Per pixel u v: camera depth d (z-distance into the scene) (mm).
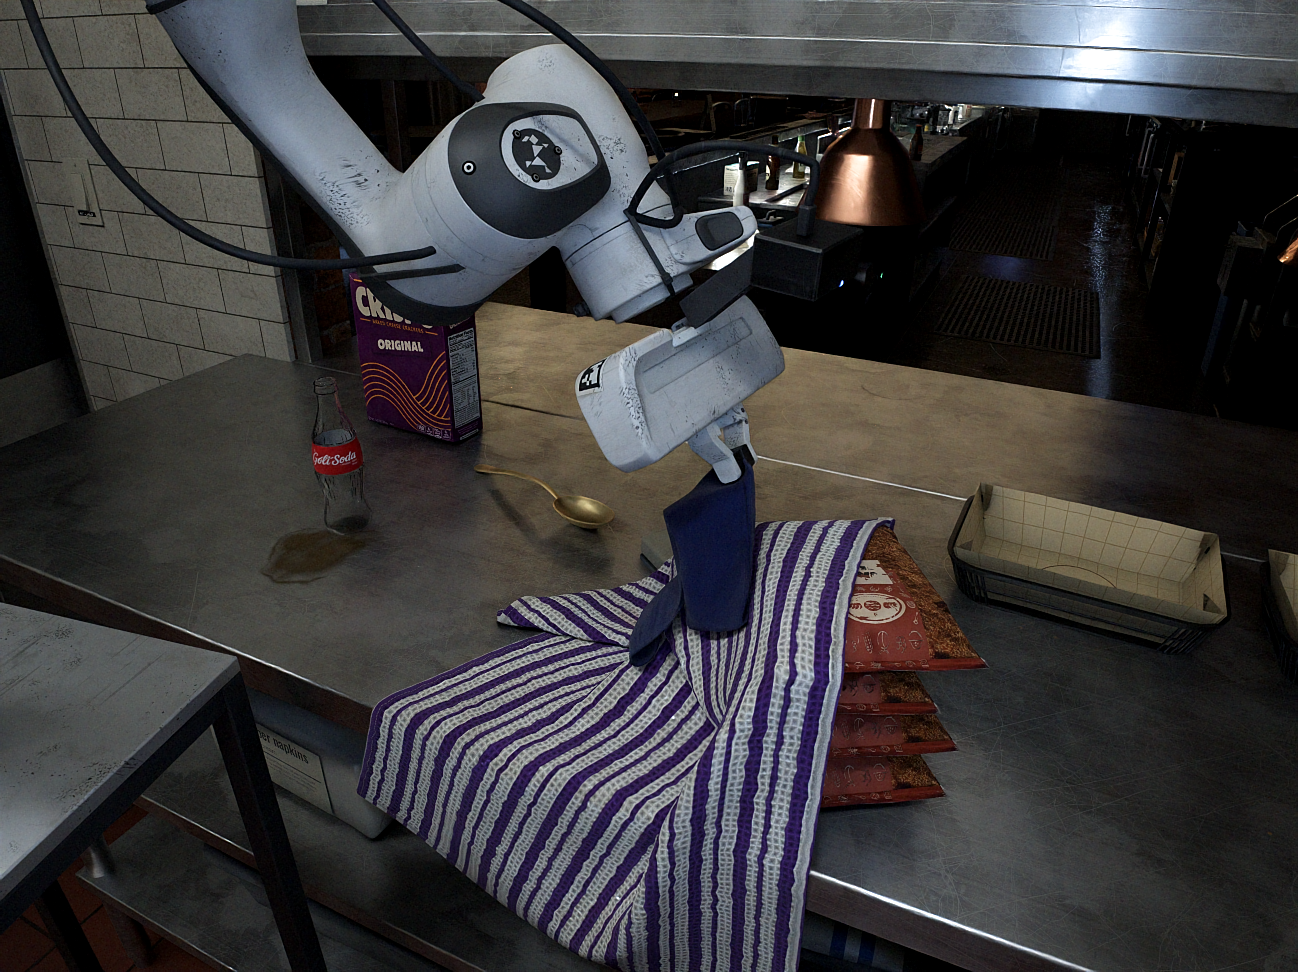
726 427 653
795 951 612
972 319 4997
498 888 724
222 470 1083
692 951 665
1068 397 1352
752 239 3168
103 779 598
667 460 1127
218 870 1361
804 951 912
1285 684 745
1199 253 4927
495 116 501
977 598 853
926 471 1111
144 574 873
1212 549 850
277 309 1412
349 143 569
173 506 999
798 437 1198
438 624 809
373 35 1122
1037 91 935
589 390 563
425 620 814
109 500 1009
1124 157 10448
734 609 623
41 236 1593
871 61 889
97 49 1343
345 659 761
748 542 624
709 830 586
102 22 1315
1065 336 4745
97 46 1340
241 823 1047
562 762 654
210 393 1313
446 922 936
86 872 1346
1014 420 1265
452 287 566
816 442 1185
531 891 697
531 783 649
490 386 1352
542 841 672
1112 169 11583
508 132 499
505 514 996
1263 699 727
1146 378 4199
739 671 584
